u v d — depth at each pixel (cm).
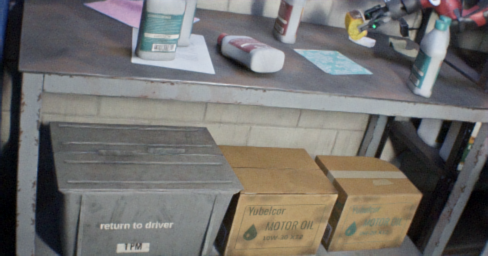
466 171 191.3
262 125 233.9
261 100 148.3
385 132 252.3
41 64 127.8
